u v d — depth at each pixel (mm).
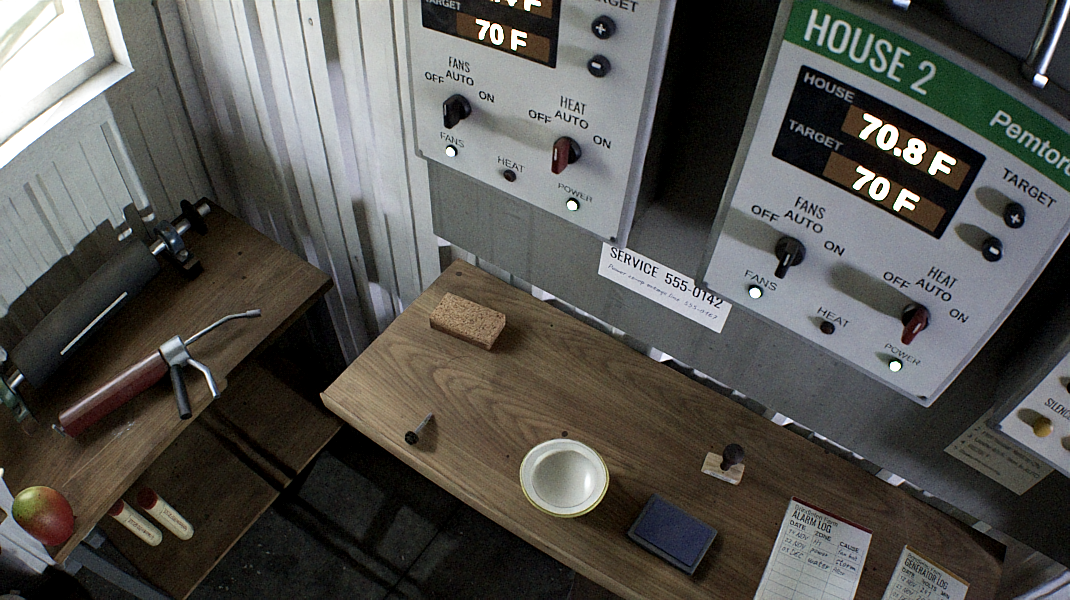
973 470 729
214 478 1534
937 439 741
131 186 1270
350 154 1159
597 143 637
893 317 555
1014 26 385
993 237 434
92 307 1083
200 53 1207
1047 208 383
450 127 706
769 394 892
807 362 806
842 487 878
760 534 832
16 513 764
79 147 1100
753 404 988
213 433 1621
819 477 890
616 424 945
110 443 1005
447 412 947
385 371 988
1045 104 337
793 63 458
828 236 546
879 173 473
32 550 1304
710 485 882
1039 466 643
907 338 528
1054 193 371
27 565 1307
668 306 896
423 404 953
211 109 1335
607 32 529
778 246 579
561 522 842
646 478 889
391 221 1244
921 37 376
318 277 1292
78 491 932
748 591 776
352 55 973
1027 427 526
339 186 1271
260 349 1187
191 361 1101
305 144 1239
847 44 418
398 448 899
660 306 906
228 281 1275
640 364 1018
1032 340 538
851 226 524
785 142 511
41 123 991
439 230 1097
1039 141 357
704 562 806
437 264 1215
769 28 546
